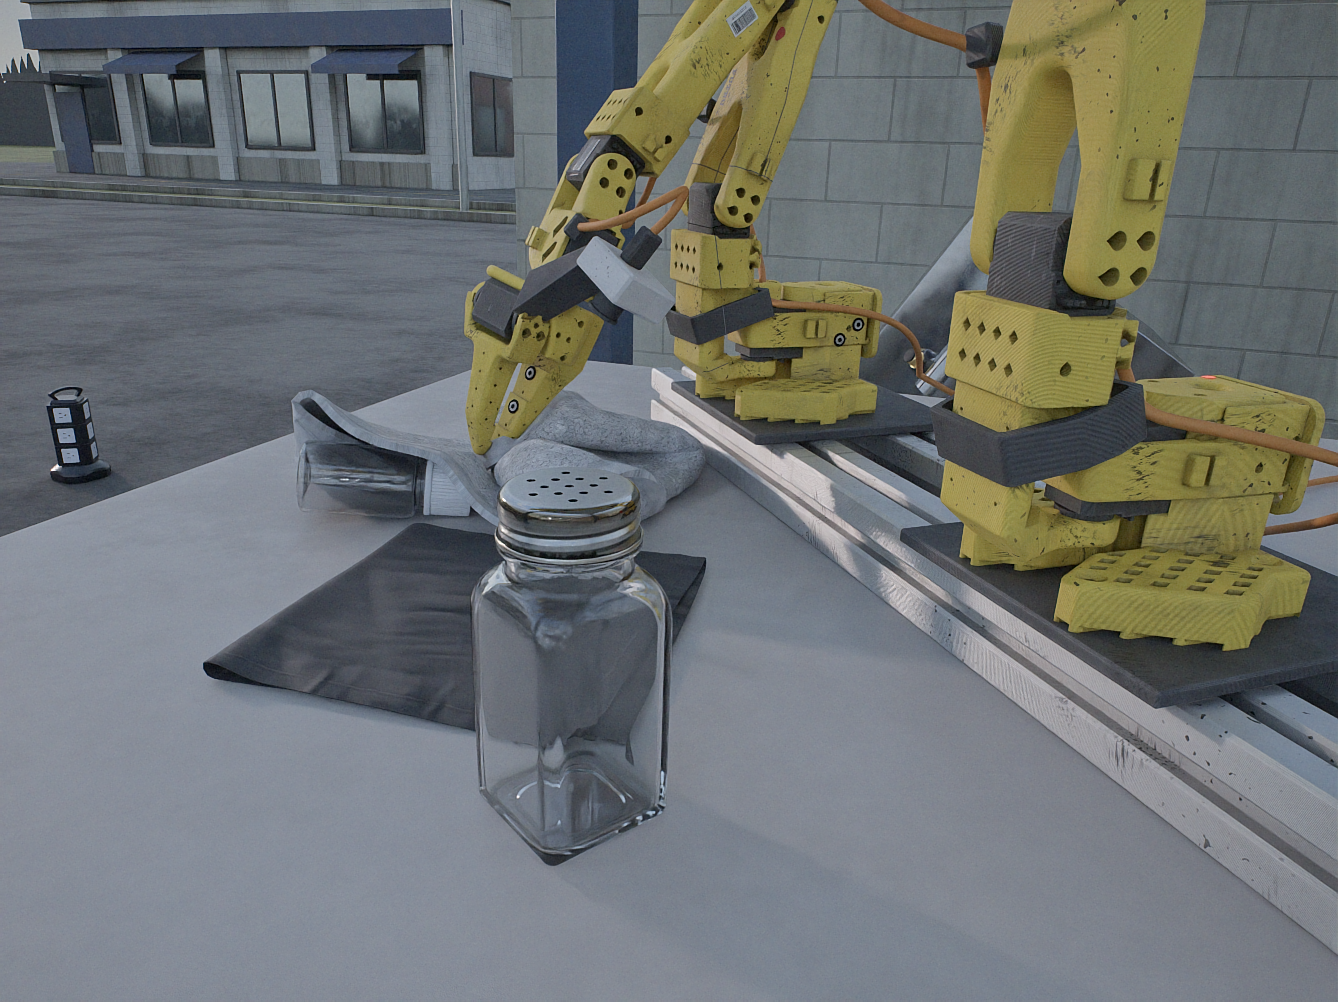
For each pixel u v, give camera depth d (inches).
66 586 16.81
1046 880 10.56
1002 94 11.69
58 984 8.90
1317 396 120.68
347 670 14.05
